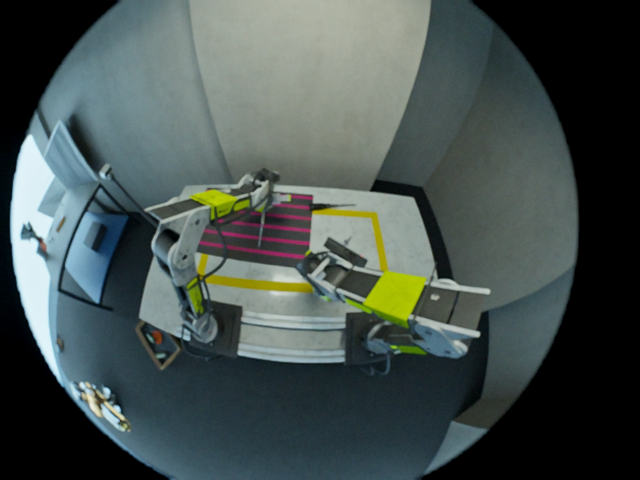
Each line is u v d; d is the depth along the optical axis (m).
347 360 0.415
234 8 0.244
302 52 0.444
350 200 0.813
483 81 0.474
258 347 0.446
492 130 0.635
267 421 0.674
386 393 0.766
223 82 0.548
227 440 0.491
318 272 0.356
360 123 0.708
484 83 0.476
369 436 0.514
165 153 0.950
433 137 1.282
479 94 0.614
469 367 0.662
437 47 0.497
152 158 0.973
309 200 0.804
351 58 0.442
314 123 0.739
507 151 0.528
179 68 0.475
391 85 0.507
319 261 0.390
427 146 1.397
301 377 0.910
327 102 0.637
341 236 0.708
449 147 1.306
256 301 0.565
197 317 0.311
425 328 0.134
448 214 1.430
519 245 0.476
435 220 1.642
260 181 0.453
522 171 0.406
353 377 0.889
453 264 1.286
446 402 0.511
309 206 0.762
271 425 0.651
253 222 0.737
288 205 0.787
